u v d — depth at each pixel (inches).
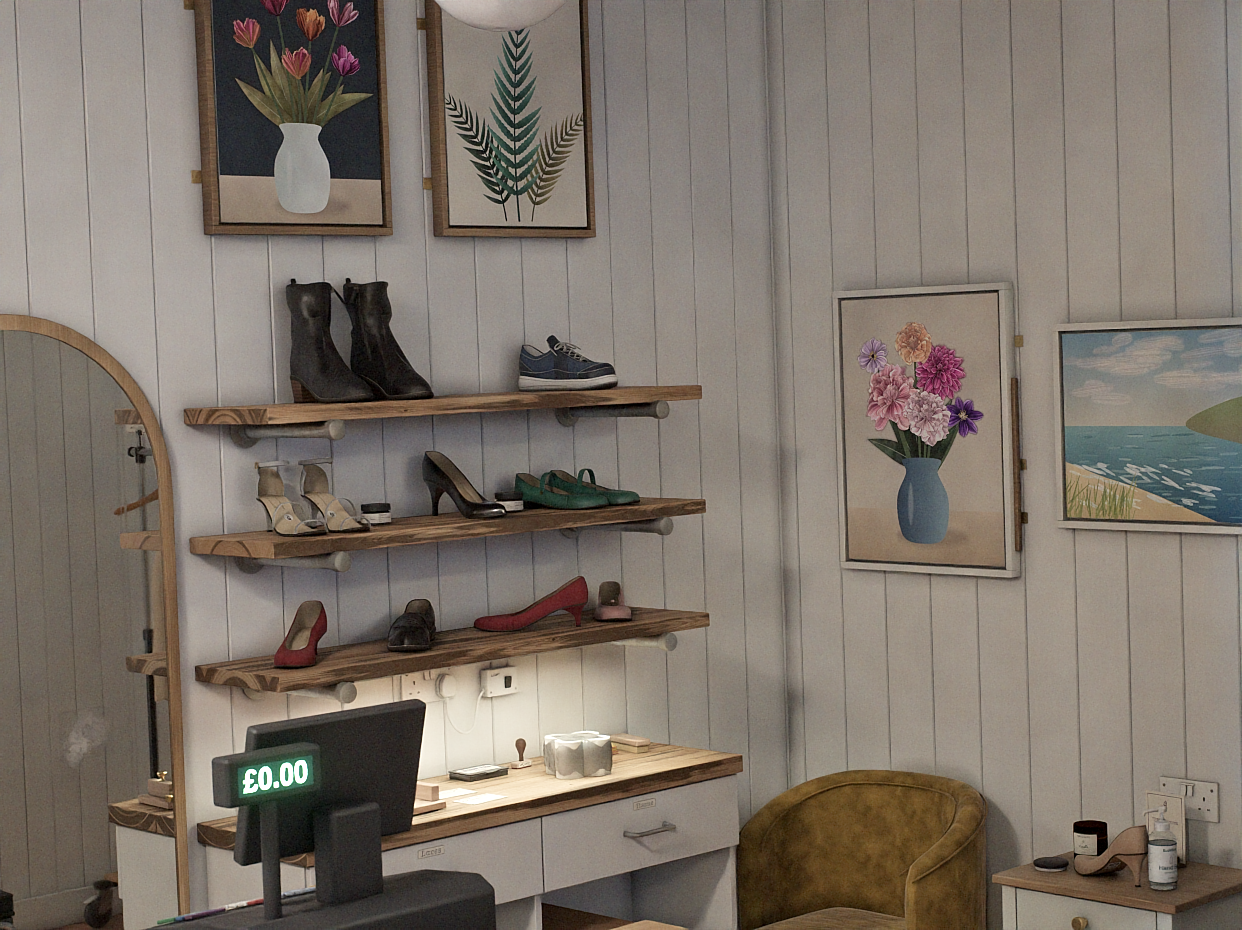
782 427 234.87
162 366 185.21
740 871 219.90
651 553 222.87
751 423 232.26
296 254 194.02
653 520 207.22
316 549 181.44
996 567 216.35
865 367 225.04
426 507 203.86
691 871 214.42
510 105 208.38
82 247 180.14
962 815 210.04
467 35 204.86
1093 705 209.89
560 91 212.49
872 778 224.02
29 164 176.93
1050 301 210.64
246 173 189.03
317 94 193.80
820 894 224.44
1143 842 192.39
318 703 196.09
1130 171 203.79
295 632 190.33
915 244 221.33
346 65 195.82
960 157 216.92
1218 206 197.76
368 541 184.92
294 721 114.62
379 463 200.24
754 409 232.54
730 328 230.03
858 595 228.99
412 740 119.84
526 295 211.57
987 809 212.19
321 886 115.90
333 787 116.94
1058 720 212.74
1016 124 212.17
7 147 175.65
